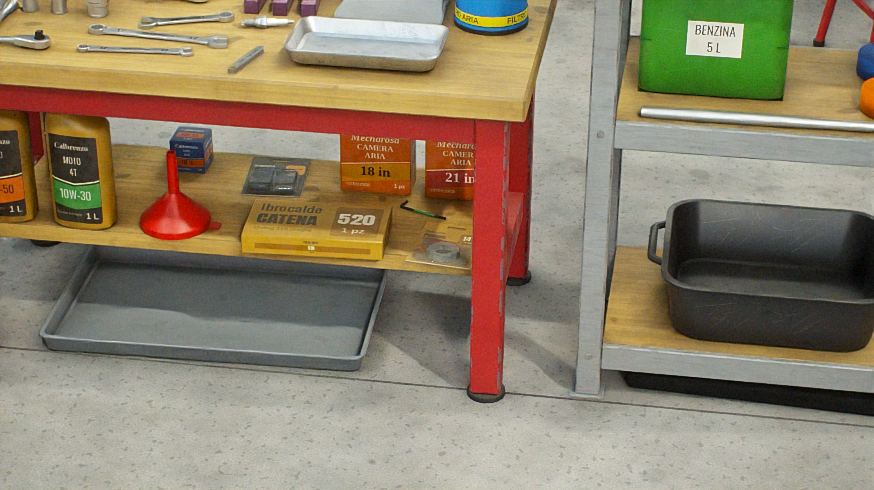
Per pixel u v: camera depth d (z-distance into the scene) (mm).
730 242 3285
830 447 2984
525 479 2901
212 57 2916
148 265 3474
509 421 3040
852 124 2827
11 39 2939
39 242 3536
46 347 3226
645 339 3074
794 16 4582
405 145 3252
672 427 3029
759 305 3008
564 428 3024
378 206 3188
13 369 3165
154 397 3093
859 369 3003
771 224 3262
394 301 3371
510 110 2799
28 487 2874
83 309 3333
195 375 3152
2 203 3174
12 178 3151
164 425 3022
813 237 3259
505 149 2868
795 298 2979
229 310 3334
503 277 2987
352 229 3115
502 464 2935
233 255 3161
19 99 2965
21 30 3005
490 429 3019
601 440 2995
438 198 3289
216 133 3978
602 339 3072
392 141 3252
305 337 3256
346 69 2880
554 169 3841
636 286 3225
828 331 3019
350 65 2864
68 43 2960
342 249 3091
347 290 3399
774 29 2871
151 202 3267
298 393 3107
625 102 2926
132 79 2872
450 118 2865
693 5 2872
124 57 2913
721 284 3228
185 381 3136
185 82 2861
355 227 3121
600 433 3012
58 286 3409
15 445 2971
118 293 3384
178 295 3379
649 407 3079
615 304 3172
